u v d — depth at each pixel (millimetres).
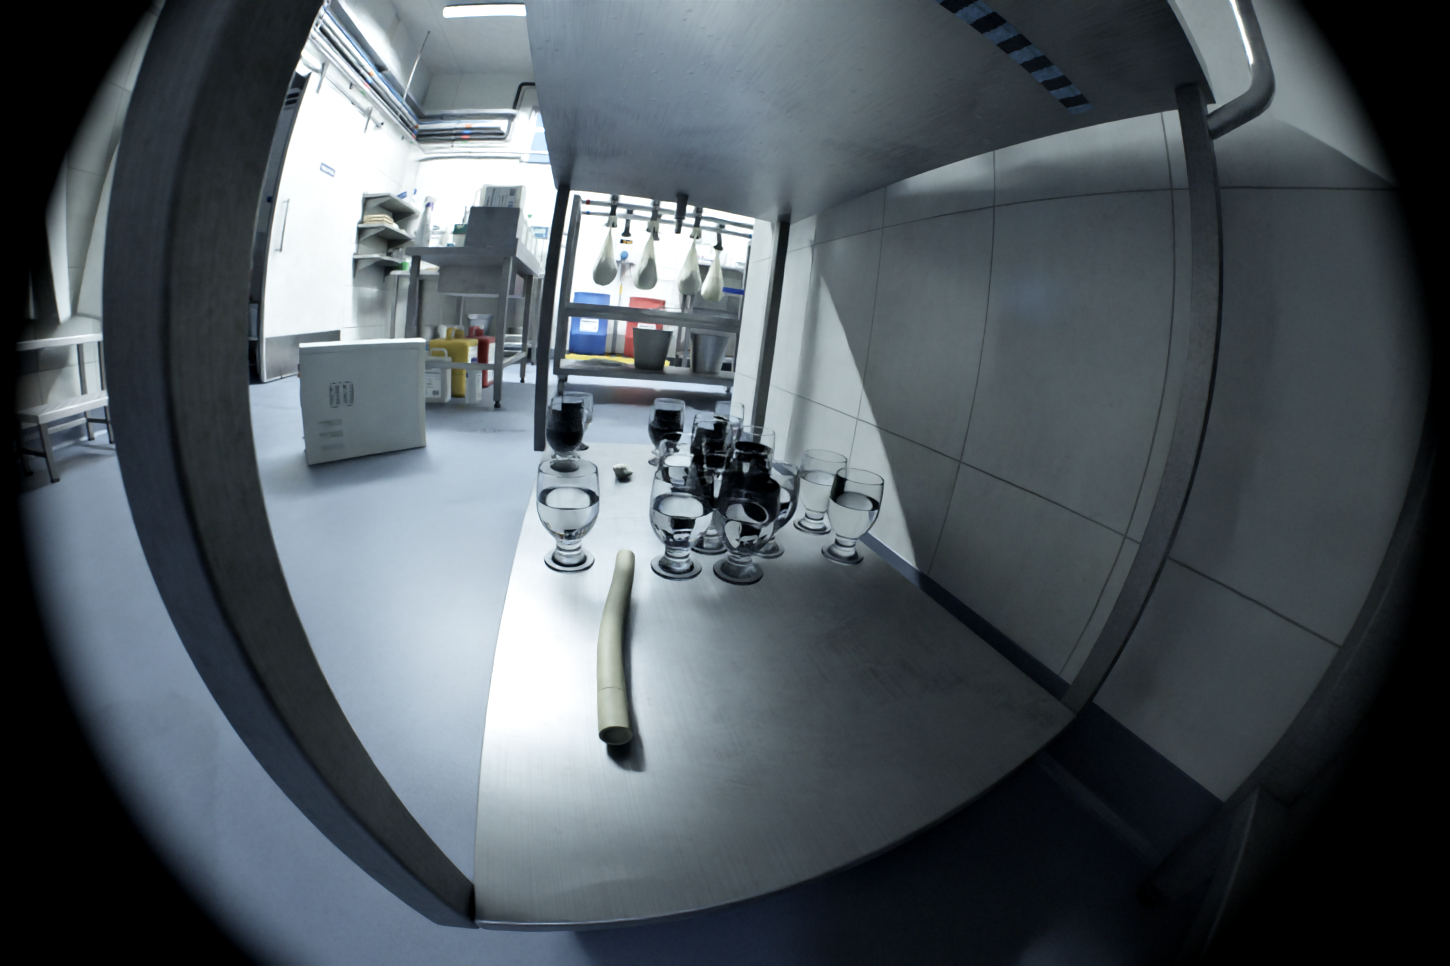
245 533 55
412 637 463
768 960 157
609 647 345
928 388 669
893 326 756
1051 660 389
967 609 543
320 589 467
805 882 162
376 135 2430
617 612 400
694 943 172
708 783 240
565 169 752
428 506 855
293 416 1241
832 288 960
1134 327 324
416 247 1562
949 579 591
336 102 1625
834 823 207
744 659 387
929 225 649
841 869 172
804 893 226
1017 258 482
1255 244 163
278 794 149
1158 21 108
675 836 191
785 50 343
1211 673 185
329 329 2483
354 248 2694
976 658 388
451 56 2721
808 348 1065
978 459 561
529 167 3767
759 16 288
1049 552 428
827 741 287
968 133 425
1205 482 239
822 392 996
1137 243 303
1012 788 316
